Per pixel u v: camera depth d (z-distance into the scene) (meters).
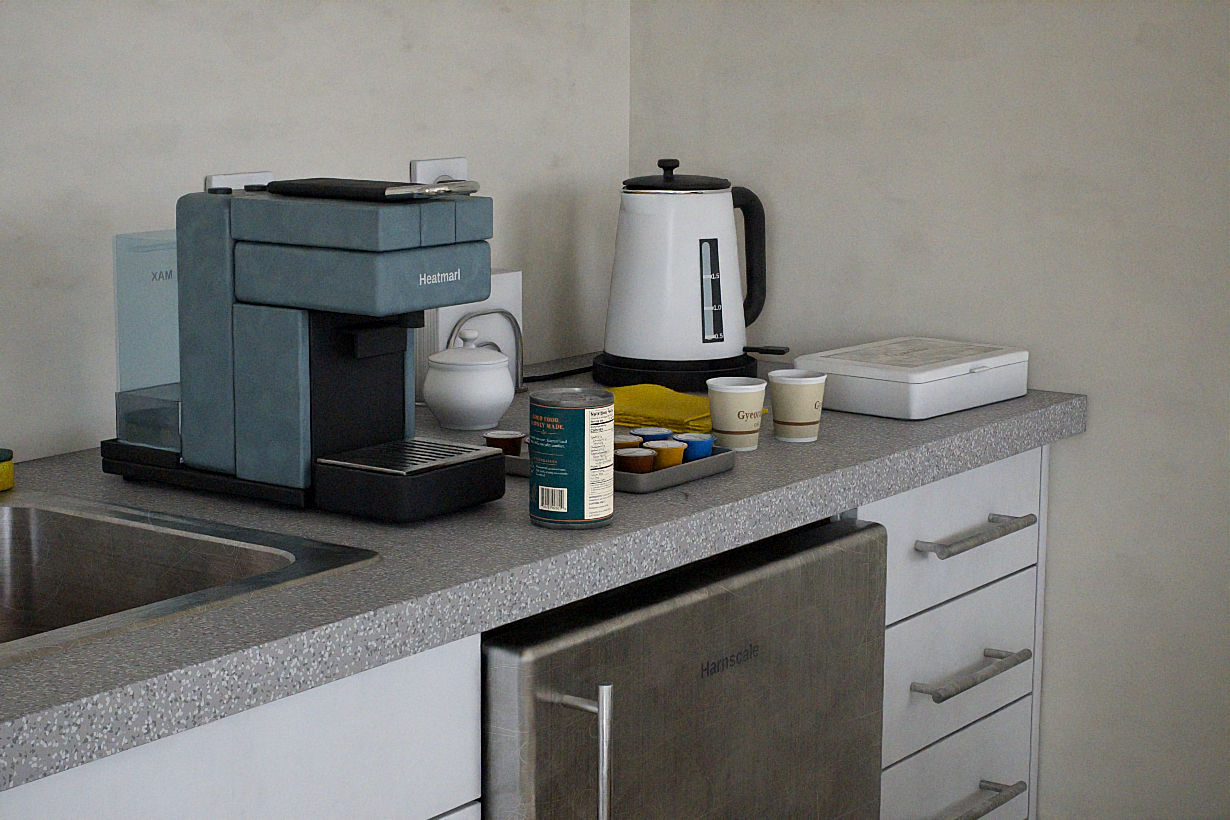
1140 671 2.499
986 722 2.460
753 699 1.989
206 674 1.449
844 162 2.628
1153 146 2.413
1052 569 2.544
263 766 1.559
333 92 2.368
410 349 1.957
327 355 1.876
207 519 1.852
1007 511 2.449
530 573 1.712
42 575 1.895
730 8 2.688
